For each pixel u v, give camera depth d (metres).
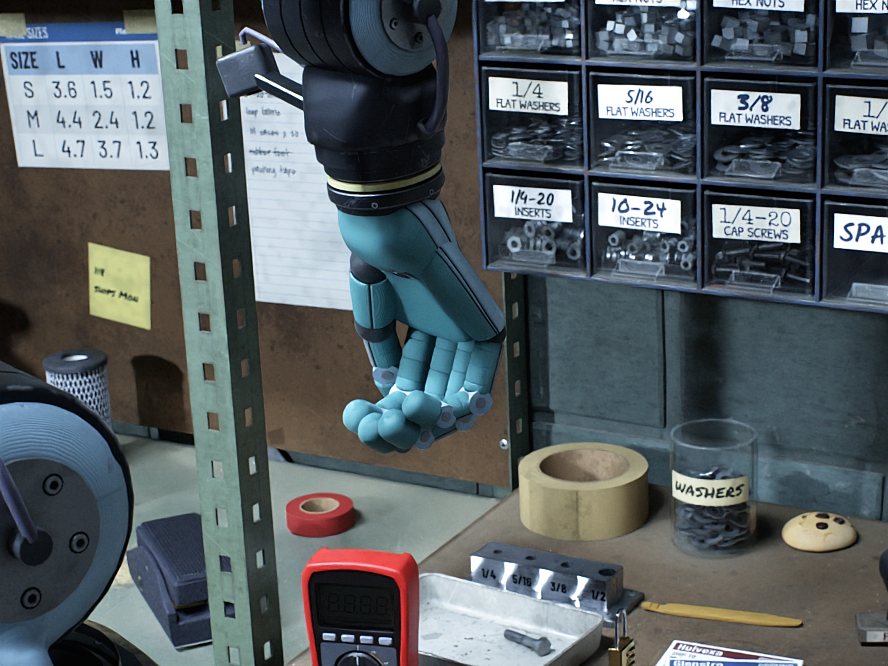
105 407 1.938
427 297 0.996
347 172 0.941
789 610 1.504
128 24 1.898
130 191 1.961
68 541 0.785
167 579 1.577
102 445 0.796
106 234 1.994
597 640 1.439
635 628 1.486
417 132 0.928
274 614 1.465
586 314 1.759
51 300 2.061
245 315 1.386
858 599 1.517
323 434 1.929
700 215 1.484
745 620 1.483
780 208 1.445
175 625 1.561
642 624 1.492
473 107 1.732
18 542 0.761
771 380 1.686
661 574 1.578
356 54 0.898
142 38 1.895
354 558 1.309
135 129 1.934
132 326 2.014
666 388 1.746
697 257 1.495
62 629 0.801
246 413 1.971
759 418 1.702
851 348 1.639
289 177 1.856
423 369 1.041
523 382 1.793
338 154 0.935
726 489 1.578
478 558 1.550
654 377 1.743
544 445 1.824
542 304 1.779
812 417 1.676
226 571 1.572
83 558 0.791
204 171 1.335
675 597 1.535
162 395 2.021
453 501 1.850
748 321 1.680
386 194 0.941
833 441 1.673
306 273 1.880
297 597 1.660
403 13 0.899
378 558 1.309
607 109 1.493
